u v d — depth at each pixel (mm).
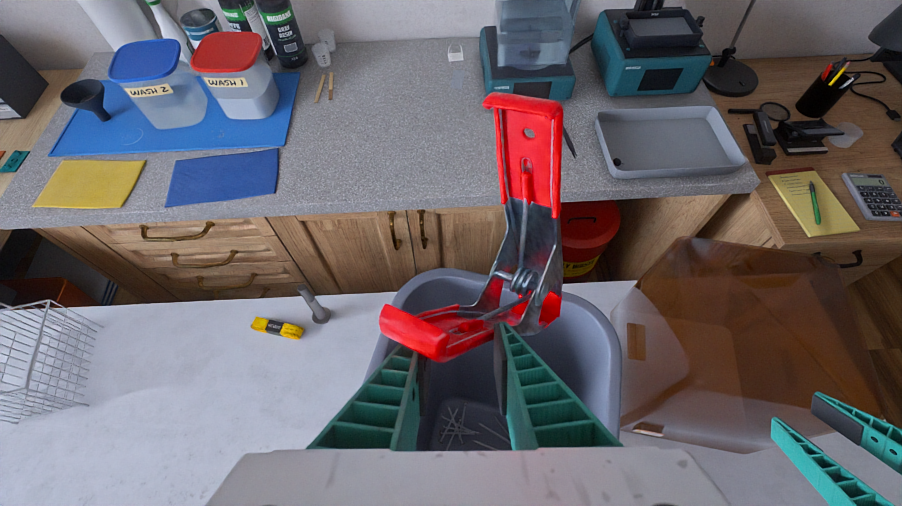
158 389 742
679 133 1026
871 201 1032
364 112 1078
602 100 1095
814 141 1147
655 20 1058
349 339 788
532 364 141
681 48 1015
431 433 689
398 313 141
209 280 1275
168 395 737
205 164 984
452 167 977
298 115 1073
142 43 985
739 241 1170
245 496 60
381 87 1129
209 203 926
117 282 1249
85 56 1248
